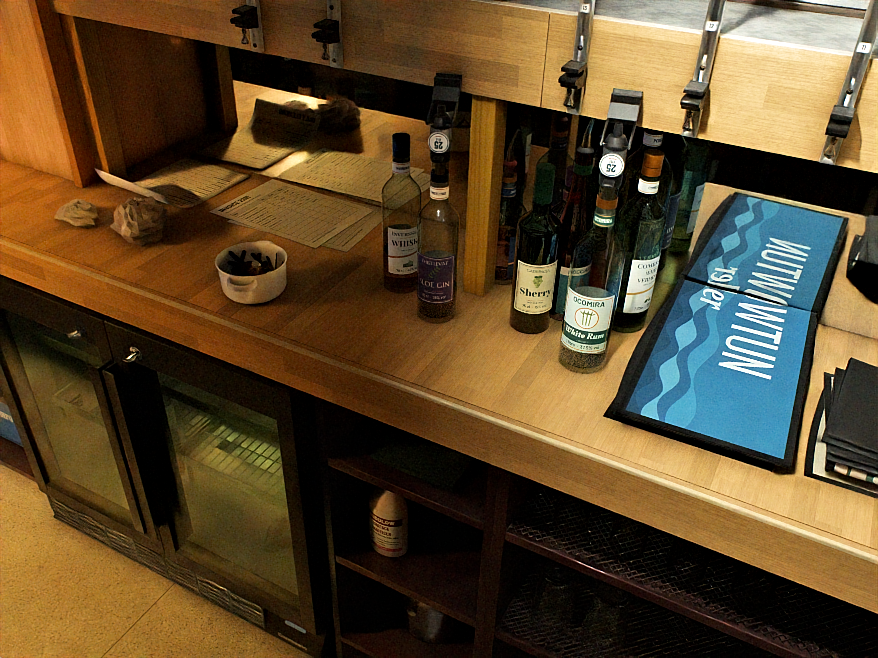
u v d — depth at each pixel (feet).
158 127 6.487
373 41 4.281
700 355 4.290
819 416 4.018
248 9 4.431
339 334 4.518
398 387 4.154
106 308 5.105
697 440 3.849
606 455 3.760
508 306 4.801
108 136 5.885
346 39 4.355
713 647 4.972
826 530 3.411
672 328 4.498
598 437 3.861
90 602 6.646
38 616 6.524
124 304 4.984
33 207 5.726
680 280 4.938
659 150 4.118
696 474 3.669
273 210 5.762
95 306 5.155
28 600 6.647
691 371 4.171
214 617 6.557
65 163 6.041
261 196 5.947
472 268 4.798
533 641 4.976
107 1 5.055
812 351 4.481
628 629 5.051
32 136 6.067
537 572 5.400
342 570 5.683
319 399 4.685
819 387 4.225
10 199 5.822
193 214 5.696
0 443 7.640
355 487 5.466
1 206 5.726
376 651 5.922
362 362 4.308
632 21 3.625
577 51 3.737
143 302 4.874
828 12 3.856
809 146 3.502
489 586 4.813
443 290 4.496
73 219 5.445
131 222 5.220
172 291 4.848
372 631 6.059
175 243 5.341
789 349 4.356
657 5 3.926
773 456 3.656
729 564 4.347
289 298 4.816
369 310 4.729
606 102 3.838
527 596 5.233
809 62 3.336
